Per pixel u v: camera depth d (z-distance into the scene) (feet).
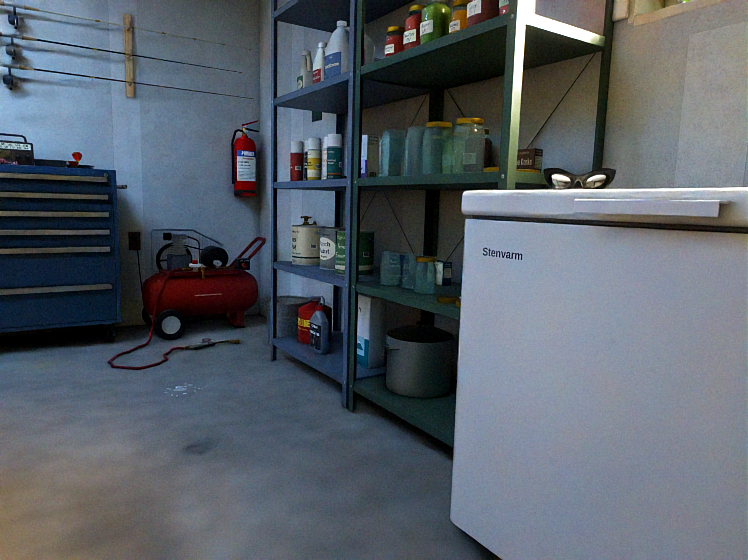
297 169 8.770
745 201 2.541
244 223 12.740
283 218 11.828
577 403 3.389
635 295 3.033
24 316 9.274
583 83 5.522
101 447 5.944
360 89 6.684
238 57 12.166
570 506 3.475
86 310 9.782
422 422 5.894
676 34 4.736
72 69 10.478
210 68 11.868
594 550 3.343
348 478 5.419
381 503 4.982
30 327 9.343
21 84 10.072
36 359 9.072
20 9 9.919
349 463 5.733
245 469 5.544
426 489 5.250
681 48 4.707
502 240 3.838
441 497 5.113
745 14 4.289
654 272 2.936
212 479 5.327
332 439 6.306
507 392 3.875
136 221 11.452
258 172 12.764
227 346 10.210
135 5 10.918
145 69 11.172
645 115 5.004
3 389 7.632
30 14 10.009
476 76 6.465
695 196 2.727
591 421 3.312
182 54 11.521
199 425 6.595
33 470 5.406
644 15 4.952
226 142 12.266
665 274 2.886
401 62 5.926
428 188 6.944
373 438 6.363
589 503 3.355
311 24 8.799
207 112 11.955
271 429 6.537
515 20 4.527
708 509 2.767
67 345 9.977
